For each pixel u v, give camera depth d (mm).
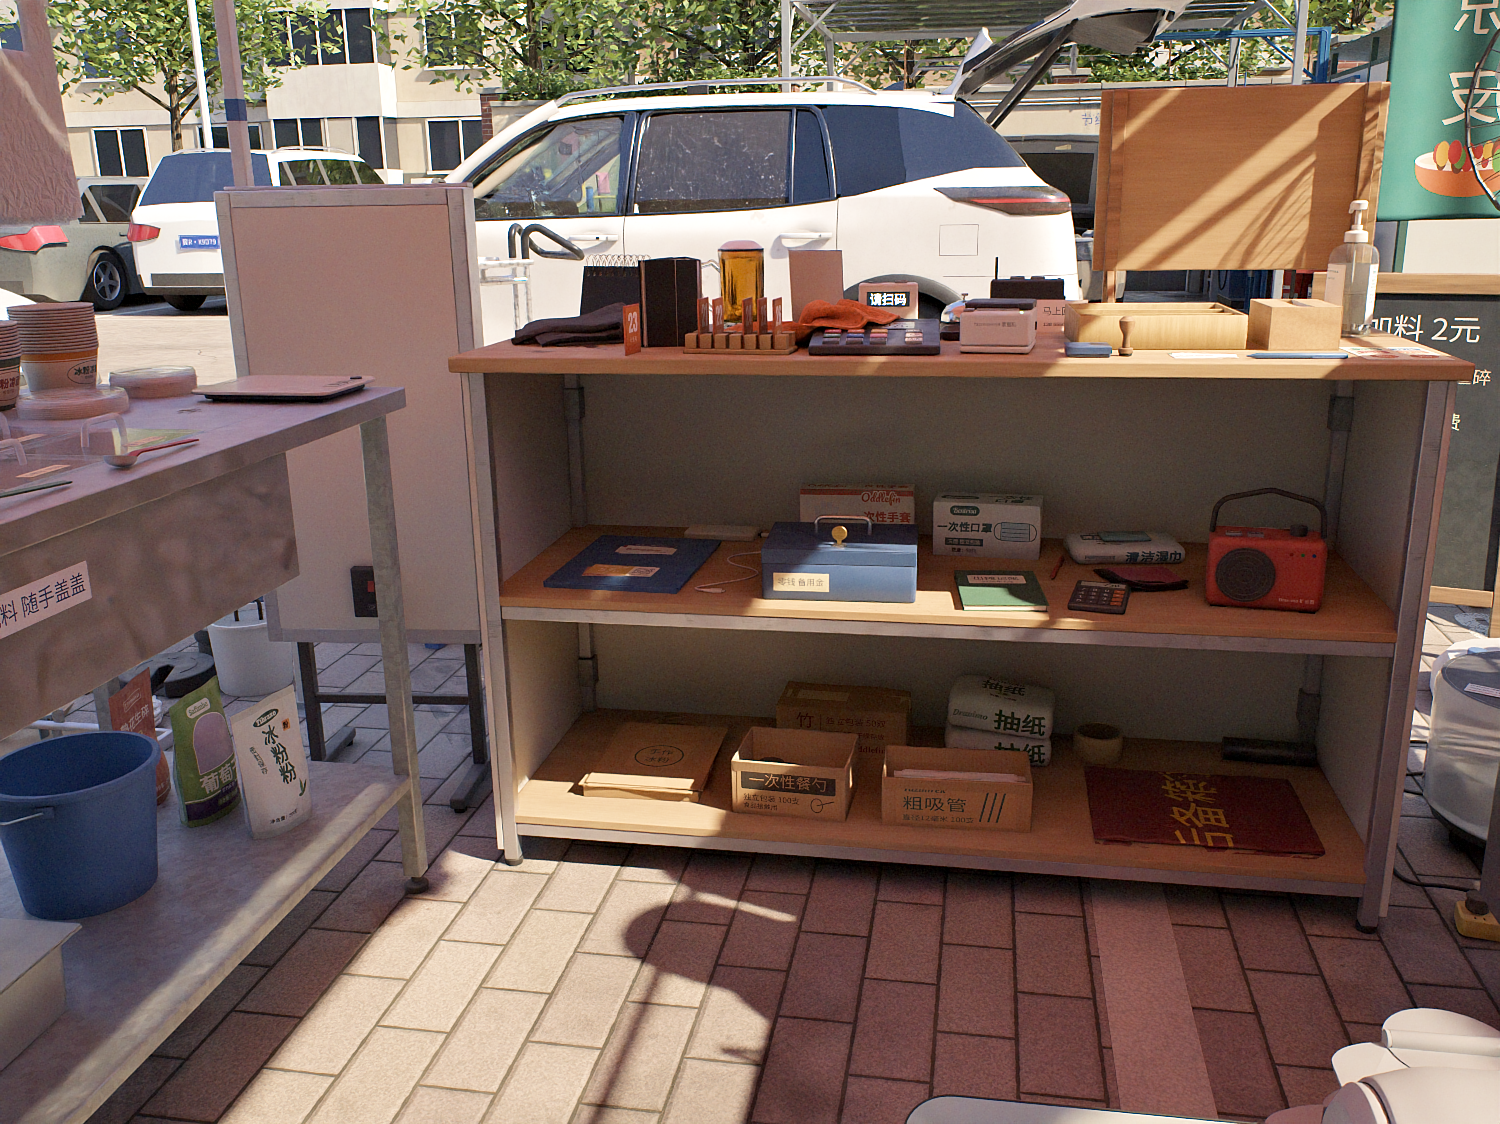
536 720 2439
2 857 1901
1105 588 2106
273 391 1858
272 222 2340
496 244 6122
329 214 2328
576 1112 1675
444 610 2519
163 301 15692
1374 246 10078
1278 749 2397
